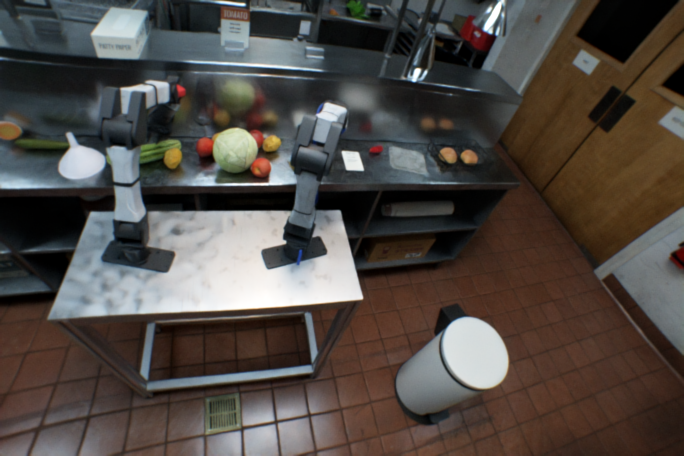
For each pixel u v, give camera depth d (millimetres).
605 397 1869
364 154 1480
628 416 1820
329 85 1294
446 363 1231
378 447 1447
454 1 3709
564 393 1832
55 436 1205
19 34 962
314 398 1543
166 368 1467
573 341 2112
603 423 1755
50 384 1308
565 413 1746
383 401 1605
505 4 1291
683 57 2056
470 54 4325
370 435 1478
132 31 993
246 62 1155
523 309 2212
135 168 745
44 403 1262
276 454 1339
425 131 1606
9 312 1452
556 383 1867
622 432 1744
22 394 1267
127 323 1556
